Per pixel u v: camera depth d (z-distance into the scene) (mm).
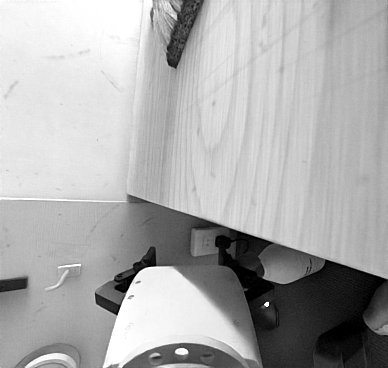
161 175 185
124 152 391
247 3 85
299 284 387
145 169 248
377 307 241
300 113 60
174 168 155
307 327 364
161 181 184
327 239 50
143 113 287
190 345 76
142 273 160
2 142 286
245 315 111
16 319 289
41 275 306
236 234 579
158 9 167
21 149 299
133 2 386
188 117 137
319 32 55
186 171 134
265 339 451
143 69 317
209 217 104
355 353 274
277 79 68
